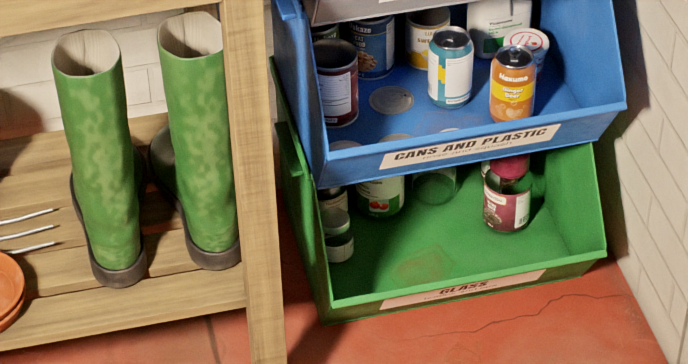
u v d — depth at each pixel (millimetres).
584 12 2228
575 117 2120
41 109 2413
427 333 2388
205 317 2422
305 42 2082
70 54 2002
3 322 2057
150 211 2253
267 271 2054
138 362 2356
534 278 2401
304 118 2212
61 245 2218
